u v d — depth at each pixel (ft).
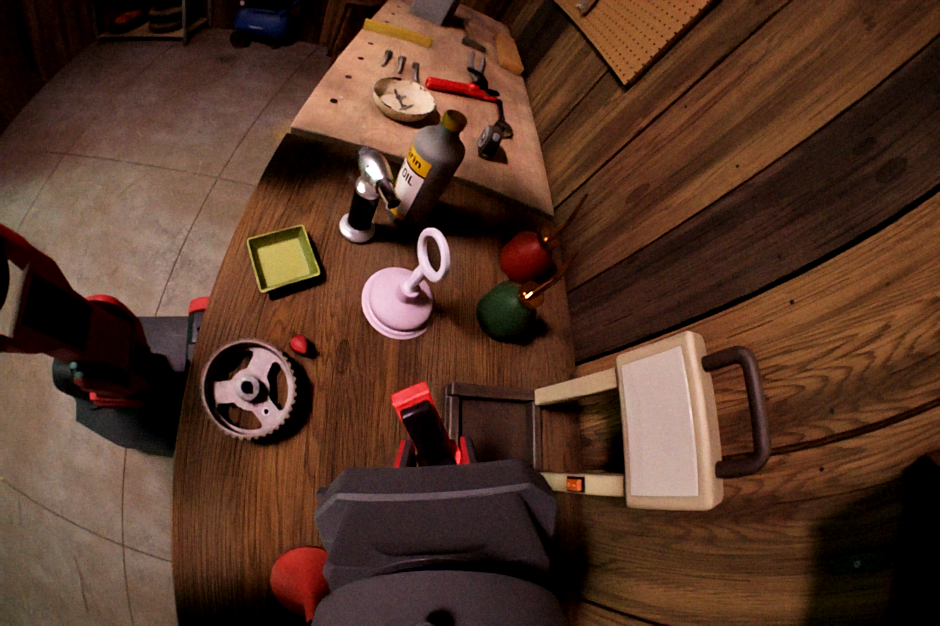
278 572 0.797
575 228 2.160
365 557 0.288
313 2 5.113
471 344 1.612
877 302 0.469
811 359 0.699
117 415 1.989
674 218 1.406
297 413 1.125
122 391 1.371
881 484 0.307
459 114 1.182
